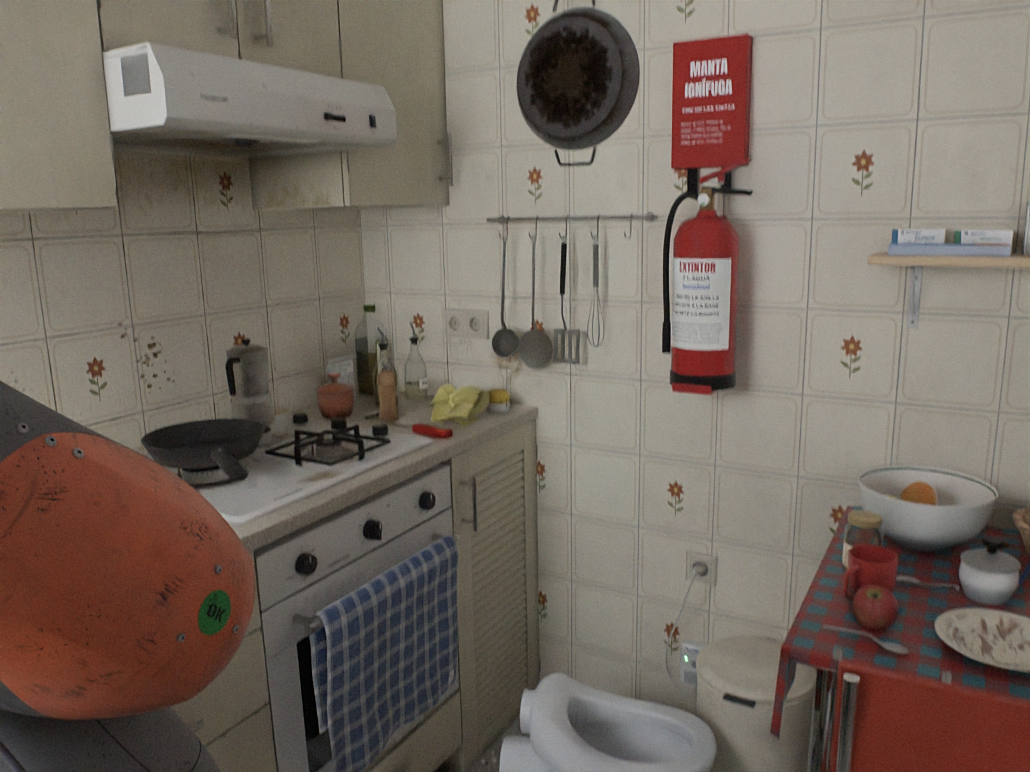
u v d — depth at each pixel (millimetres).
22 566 385
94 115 1324
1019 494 1661
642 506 2118
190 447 1668
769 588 1983
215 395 2001
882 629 1272
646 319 2010
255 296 2084
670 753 1831
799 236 1786
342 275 2363
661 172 1917
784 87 1741
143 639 425
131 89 1307
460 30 2115
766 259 1833
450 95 2169
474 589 2030
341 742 1516
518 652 2271
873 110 1661
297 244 2196
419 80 2068
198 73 1327
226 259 1992
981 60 1546
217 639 465
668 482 2066
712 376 1790
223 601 466
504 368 2253
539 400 2215
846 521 1740
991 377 1646
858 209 1714
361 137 1682
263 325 2117
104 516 415
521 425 2160
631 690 2247
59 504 400
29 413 413
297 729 1507
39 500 394
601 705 1850
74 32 1280
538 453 2250
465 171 2192
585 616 2277
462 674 2010
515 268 2172
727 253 1739
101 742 529
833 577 1476
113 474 431
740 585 2020
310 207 1948
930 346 1694
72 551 400
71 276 1650
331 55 1787
